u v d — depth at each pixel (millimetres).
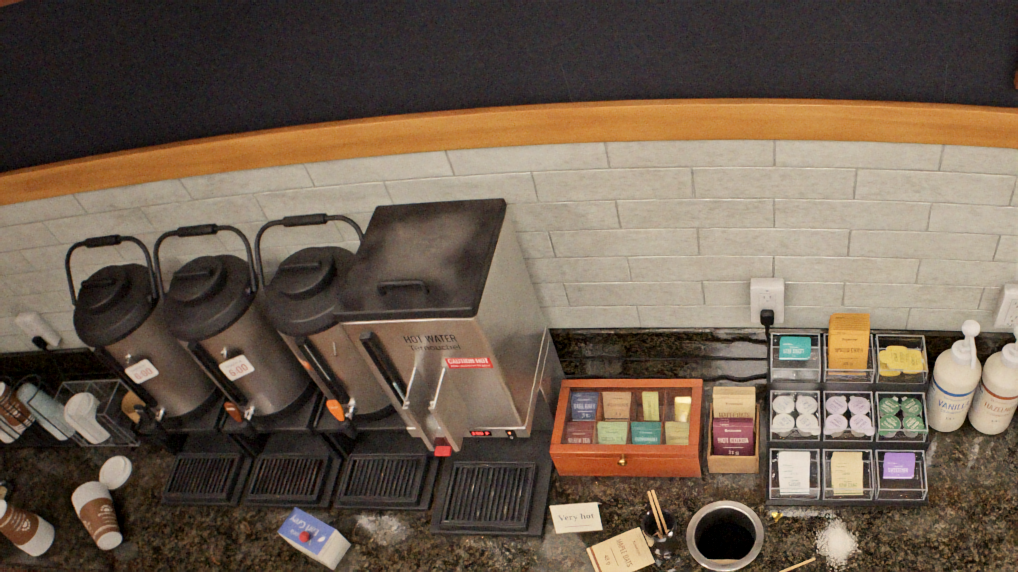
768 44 1230
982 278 1693
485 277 1316
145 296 1410
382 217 1375
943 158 1418
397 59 1227
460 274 1297
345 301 1273
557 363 1801
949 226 1565
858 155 1419
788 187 1489
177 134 1315
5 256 1539
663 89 1306
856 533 1707
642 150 1412
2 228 1461
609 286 1732
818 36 1215
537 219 1556
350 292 1283
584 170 1452
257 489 1720
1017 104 1313
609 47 1231
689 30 1207
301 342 1379
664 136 1371
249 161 1367
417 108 1318
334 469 1772
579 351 1910
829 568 1668
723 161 1436
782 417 1722
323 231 1558
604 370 1919
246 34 1151
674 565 1671
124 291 1392
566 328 1857
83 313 1380
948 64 1252
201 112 1278
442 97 1301
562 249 1631
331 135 1333
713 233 1596
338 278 1398
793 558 1679
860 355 1708
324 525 1627
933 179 1462
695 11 1177
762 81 1293
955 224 1560
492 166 1434
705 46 1233
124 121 1272
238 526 1709
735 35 1215
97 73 1172
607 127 1352
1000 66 1249
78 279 1631
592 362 1932
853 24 1194
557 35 1208
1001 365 1659
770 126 1352
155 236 1534
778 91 1310
